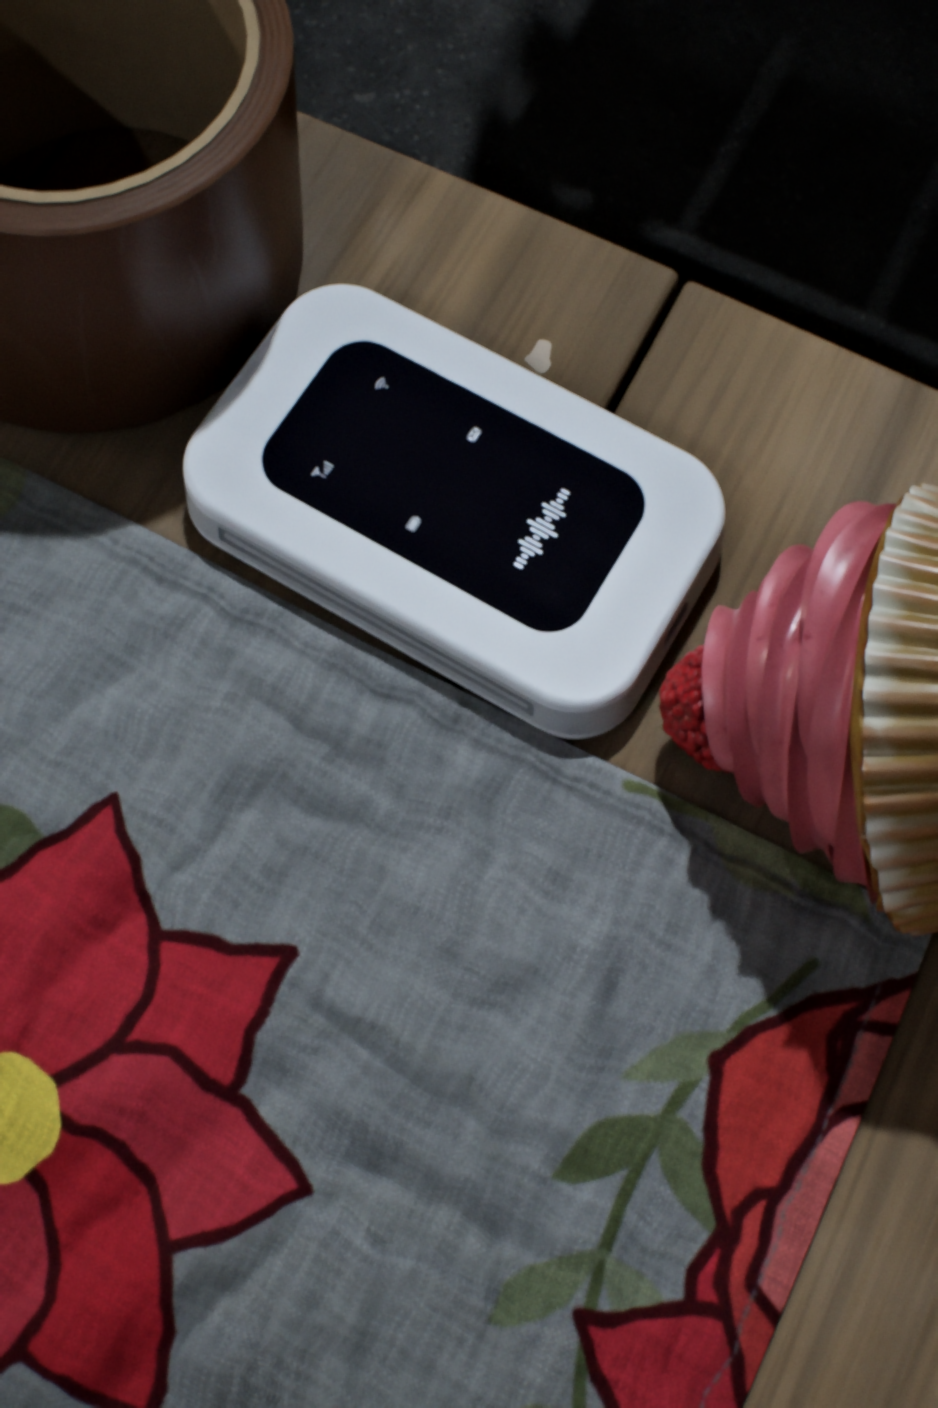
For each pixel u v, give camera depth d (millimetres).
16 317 482
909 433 505
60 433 504
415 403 495
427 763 460
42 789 457
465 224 536
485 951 439
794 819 424
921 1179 417
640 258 531
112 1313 402
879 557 407
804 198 1675
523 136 1704
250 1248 409
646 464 487
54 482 497
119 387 496
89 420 501
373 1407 394
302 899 445
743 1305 404
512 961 438
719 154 1697
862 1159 419
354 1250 409
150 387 498
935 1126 422
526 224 536
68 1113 422
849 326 1612
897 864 406
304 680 470
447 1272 407
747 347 517
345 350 502
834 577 413
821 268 1639
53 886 446
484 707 466
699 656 446
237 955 439
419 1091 424
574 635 464
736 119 1716
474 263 530
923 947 440
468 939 441
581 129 1709
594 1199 414
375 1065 427
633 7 1779
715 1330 401
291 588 481
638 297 525
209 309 493
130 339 488
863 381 513
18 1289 404
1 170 545
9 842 451
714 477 498
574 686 458
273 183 493
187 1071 426
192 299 488
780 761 421
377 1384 396
